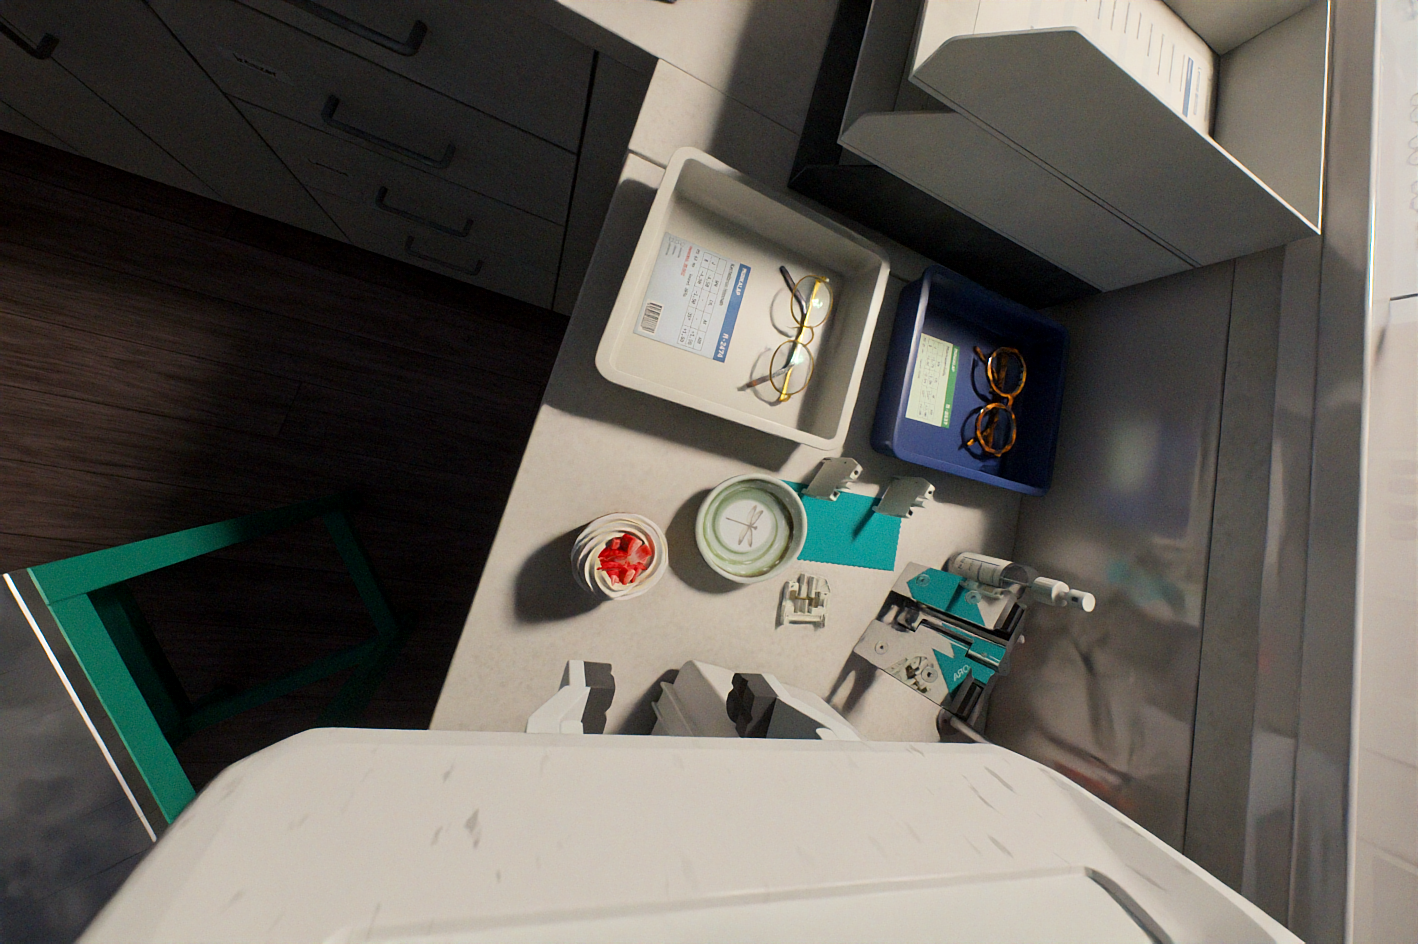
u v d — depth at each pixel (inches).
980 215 14.94
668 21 14.39
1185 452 14.84
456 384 43.37
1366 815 10.09
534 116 18.63
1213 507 13.89
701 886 2.79
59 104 25.96
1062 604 14.10
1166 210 13.17
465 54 16.35
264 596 37.37
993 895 3.30
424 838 2.70
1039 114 11.09
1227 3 14.92
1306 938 9.95
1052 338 18.61
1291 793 10.81
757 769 3.94
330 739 3.26
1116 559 15.59
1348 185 12.95
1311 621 11.19
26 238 33.63
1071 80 10.15
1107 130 11.14
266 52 18.40
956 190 14.10
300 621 38.12
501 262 34.52
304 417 39.01
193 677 35.54
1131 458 16.11
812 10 16.51
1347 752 10.20
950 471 15.52
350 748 3.21
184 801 15.12
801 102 16.09
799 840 3.30
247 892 2.24
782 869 3.03
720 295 14.30
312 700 38.10
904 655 14.02
